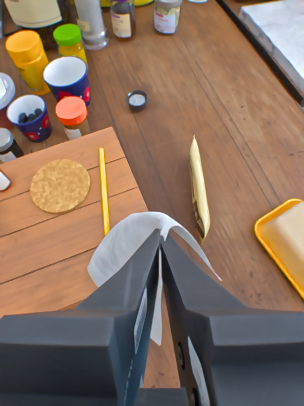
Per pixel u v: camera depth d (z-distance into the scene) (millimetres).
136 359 75
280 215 425
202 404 54
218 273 393
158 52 591
